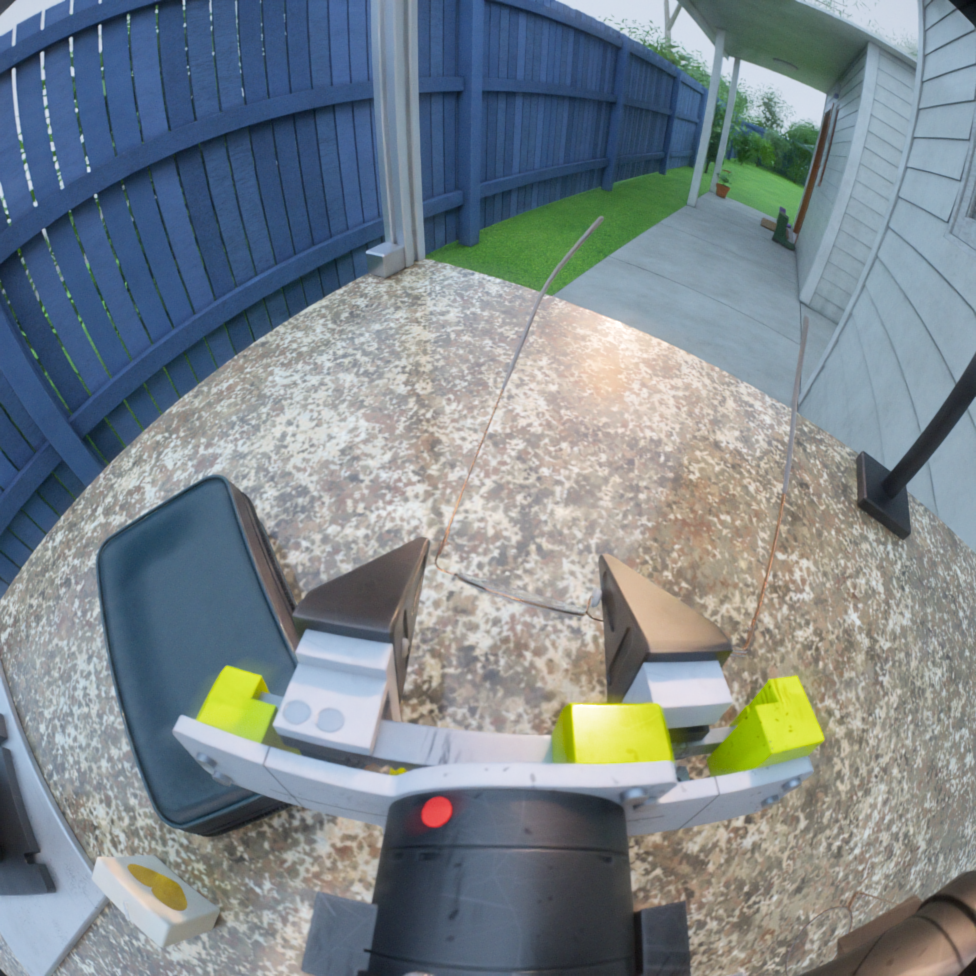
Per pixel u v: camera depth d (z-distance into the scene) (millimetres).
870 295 1011
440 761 80
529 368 302
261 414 274
